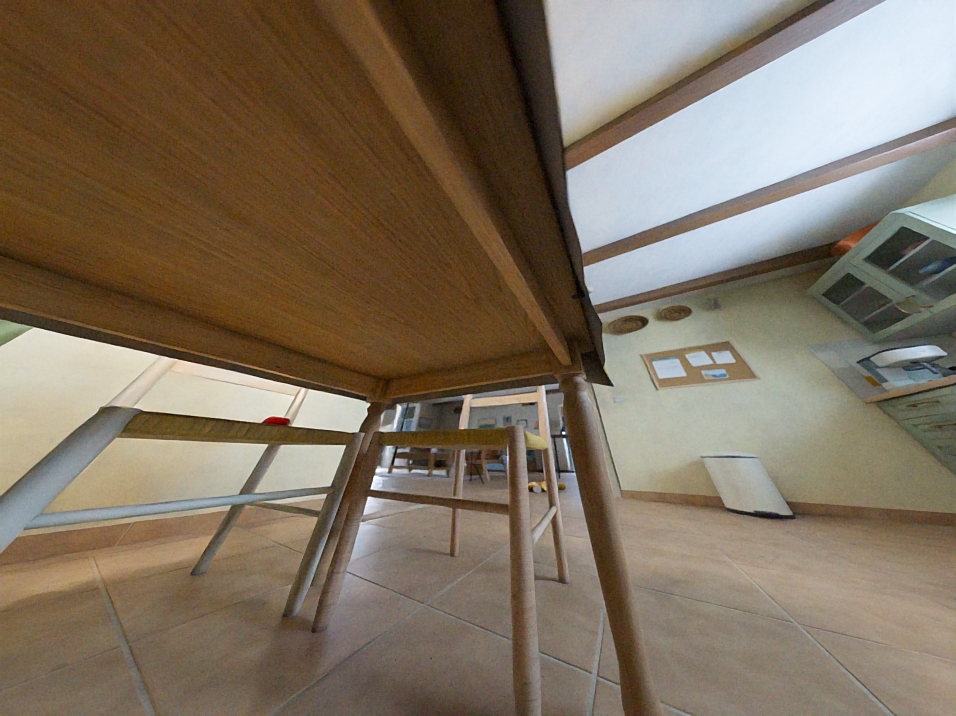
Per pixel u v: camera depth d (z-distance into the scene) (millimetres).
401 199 250
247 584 528
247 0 141
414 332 518
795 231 1706
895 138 1210
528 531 341
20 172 232
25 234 299
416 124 141
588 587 543
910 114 1127
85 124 197
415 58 141
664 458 1831
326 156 215
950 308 1247
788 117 1144
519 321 469
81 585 512
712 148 1263
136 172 230
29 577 540
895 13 876
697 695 298
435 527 978
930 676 331
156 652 345
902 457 1329
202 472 915
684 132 1204
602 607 472
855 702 293
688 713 277
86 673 311
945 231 1174
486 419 6775
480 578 574
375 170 225
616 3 867
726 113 1135
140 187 243
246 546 742
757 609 474
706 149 1267
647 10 879
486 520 1102
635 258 1961
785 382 1735
